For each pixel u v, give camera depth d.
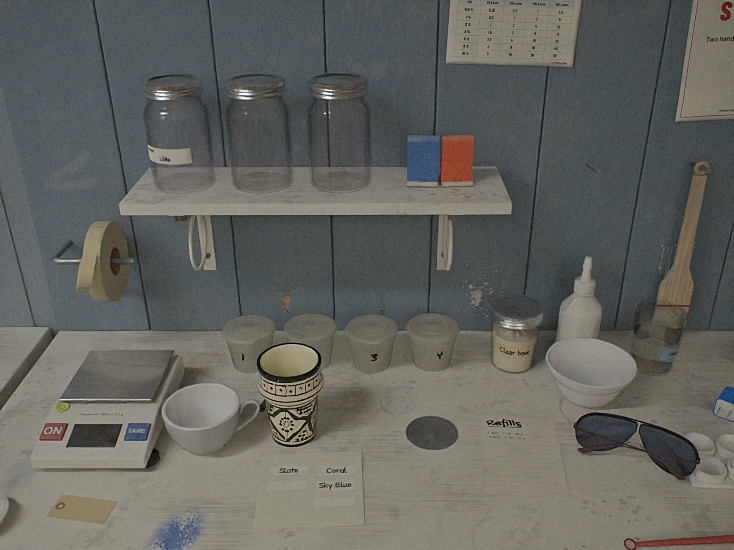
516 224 1.084
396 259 1.113
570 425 0.960
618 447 0.921
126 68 0.984
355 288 1.137
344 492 0.853
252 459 0.906
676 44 0.962
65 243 1.089
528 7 0.942
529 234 1.092
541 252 1.105
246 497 0.849
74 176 1.056
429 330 1.174
